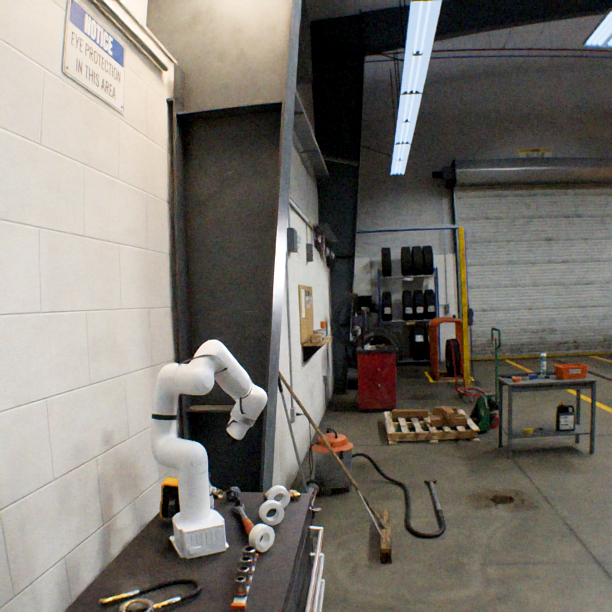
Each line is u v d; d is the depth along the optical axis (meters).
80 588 1.192
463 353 8.847
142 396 1.657
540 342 11.928
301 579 1.314
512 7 8.247
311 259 5.963
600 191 11.616
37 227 1.129
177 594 1.037
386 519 3.362
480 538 3.157
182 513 1.267
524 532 3.165
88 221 1.359
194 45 1.995
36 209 1.125
